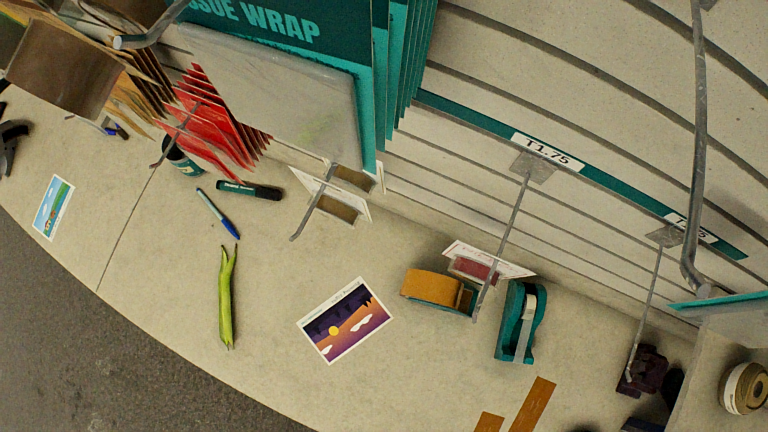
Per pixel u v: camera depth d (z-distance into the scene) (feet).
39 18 0.603
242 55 0.628
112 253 2.607
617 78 0.849
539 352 2.544
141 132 1.863
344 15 0.472
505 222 2.036
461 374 2.497
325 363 2.488
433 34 1.014
